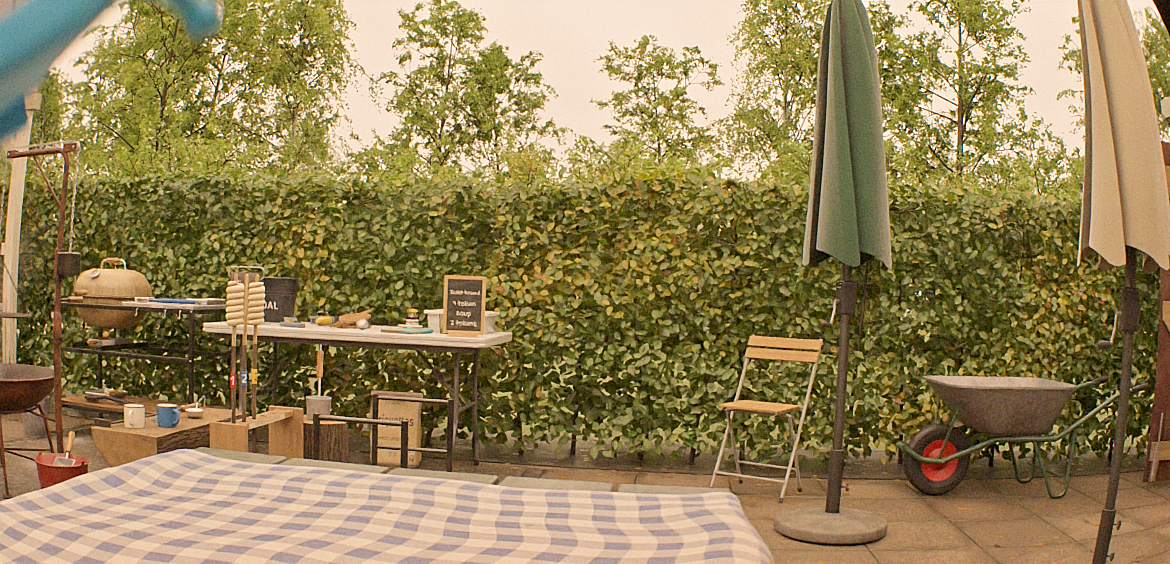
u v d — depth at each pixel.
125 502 0.826
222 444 2.836
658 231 5.129
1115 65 2.293
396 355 5.234
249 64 23.651
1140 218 2.235
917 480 4.391
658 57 25.978
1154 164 2.223
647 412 5.220
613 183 5.120
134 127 24.850
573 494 1.037
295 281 4.966
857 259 3.523
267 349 5.277
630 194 5.098
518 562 0.760
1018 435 4.251
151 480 0.925
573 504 0.988
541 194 5.437
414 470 1.133
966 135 23.910
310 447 3.354
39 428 4.544
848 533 3.485
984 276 5.181
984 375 5.078
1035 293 5.037
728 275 5.019
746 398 5.297
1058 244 4.803
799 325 5.105
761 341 4.767
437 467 4.870
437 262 5.695
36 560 0.588
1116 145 2.311
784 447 5.067
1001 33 21.194
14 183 5.325
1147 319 4.779
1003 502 4.176
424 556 0.761
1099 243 2.344
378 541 0.796
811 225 3.728
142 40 22.315
